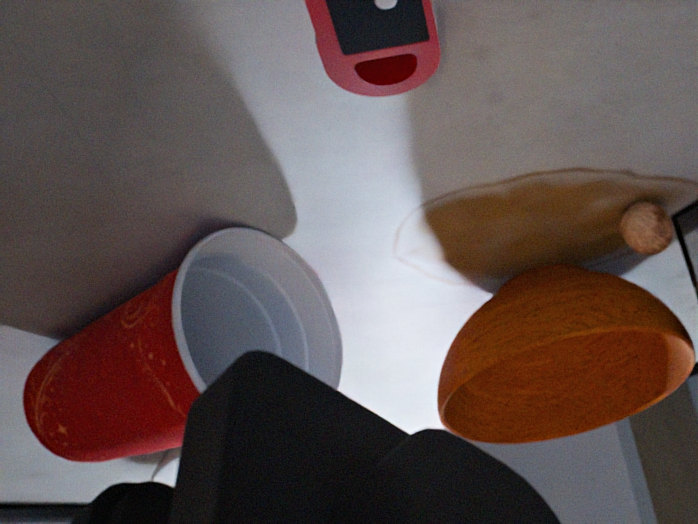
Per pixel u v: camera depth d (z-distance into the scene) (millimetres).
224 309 423
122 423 382
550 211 436
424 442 67
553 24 337
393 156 377
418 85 321
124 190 355
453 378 436
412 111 357
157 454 550
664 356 502
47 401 396
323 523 65
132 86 314
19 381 448
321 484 68
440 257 446
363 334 491
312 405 73
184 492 63
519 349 419
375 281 451
